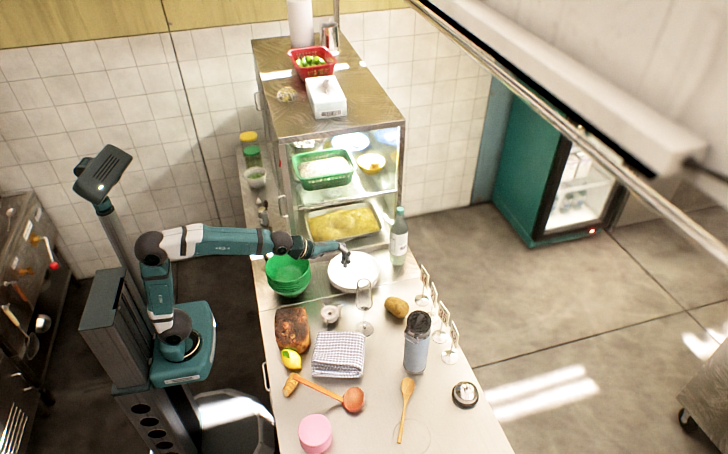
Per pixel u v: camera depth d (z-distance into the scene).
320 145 2.012
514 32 0.836
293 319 1.658
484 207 3.633
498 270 3.130
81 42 2.226
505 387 2.488
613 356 2.621
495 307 2.895
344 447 1.415
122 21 2.217
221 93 2.570
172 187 2.857
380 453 1.400
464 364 1.626
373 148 3.074
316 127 1.634
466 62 2.854
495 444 1.416
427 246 3.312
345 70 2.001
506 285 3.029
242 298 2.971
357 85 1.887
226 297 2.978
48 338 2.540
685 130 0.570
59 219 2.785
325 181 1.843
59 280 2.863
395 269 1.971
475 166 3.413
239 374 2.564
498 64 2.922
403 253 1.946
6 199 2.534
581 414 2.369
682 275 3.077
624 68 0.649
